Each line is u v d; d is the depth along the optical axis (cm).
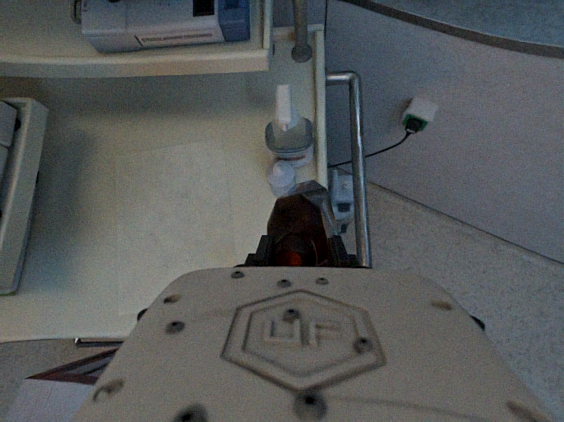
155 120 65.8
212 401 6.6
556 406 133.5
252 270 12.2
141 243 59.8
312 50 65.9
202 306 10.0
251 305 10.0
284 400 6.5
